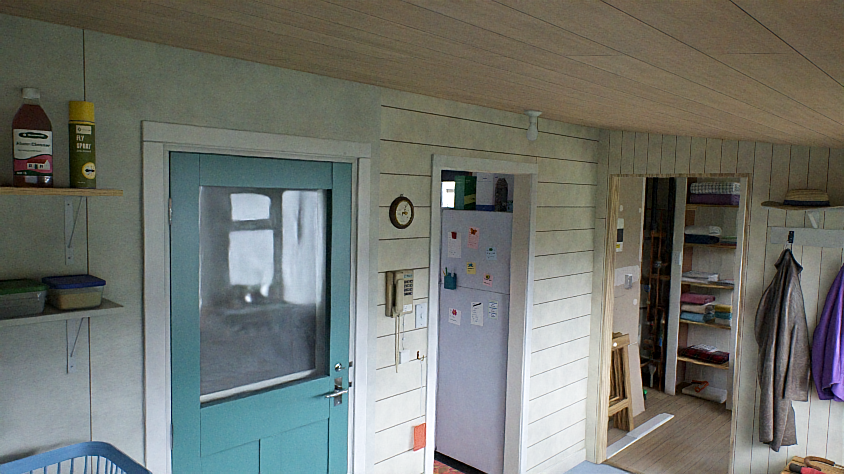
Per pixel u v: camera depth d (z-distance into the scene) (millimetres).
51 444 1760
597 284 4027
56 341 1750
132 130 1860
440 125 2864
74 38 1727
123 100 1835
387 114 2616
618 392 4686
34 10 1466
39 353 1720
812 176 3131
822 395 3089
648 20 822
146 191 1888
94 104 1777
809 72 1062
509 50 1213
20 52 1636
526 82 1748
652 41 958
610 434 4596
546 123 3518
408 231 2760
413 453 2892
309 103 2321
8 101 1624
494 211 3789
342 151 2432
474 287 3821
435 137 2845
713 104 1738
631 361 5032
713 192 5311
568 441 3978
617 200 4000
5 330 1657
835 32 767
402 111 2679
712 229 5397
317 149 2343
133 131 1862
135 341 1912
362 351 2588
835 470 3053
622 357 4657
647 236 5762
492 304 3719
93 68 1768
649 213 6149
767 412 3173
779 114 1793
